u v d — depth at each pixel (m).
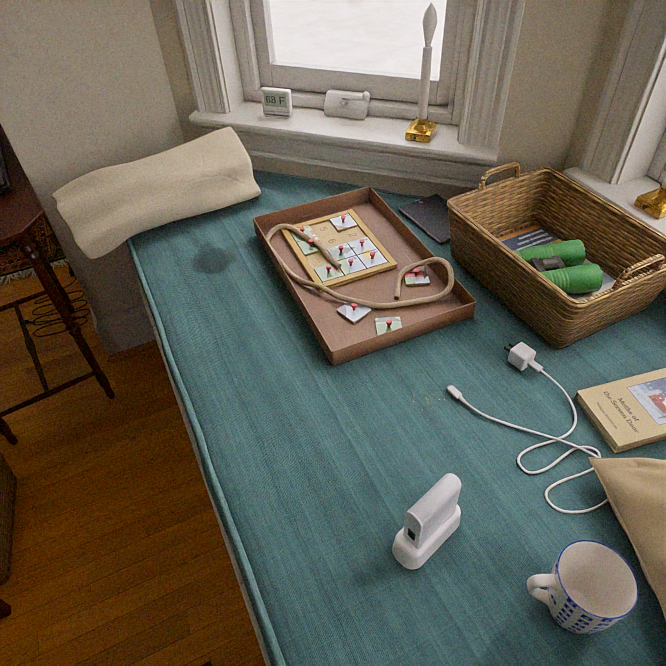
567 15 1.044
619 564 0.626
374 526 0.767
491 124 1.219
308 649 0.666
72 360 1.923
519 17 1.057
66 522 1.501
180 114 1.497
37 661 1.266
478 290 1.107
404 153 1.335
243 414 0.917
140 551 1.437
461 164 1.310
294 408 0.919
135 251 1.250
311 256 1.186
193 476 1.586
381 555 0.737
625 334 1.006
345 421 0.893
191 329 1.065
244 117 1.415
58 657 1.270
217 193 1.295
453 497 0.692
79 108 1.386
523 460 0.831
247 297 1.114
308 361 0.991
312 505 0.796
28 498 1.555
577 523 0.757
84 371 1.885
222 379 0.968
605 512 0.767
